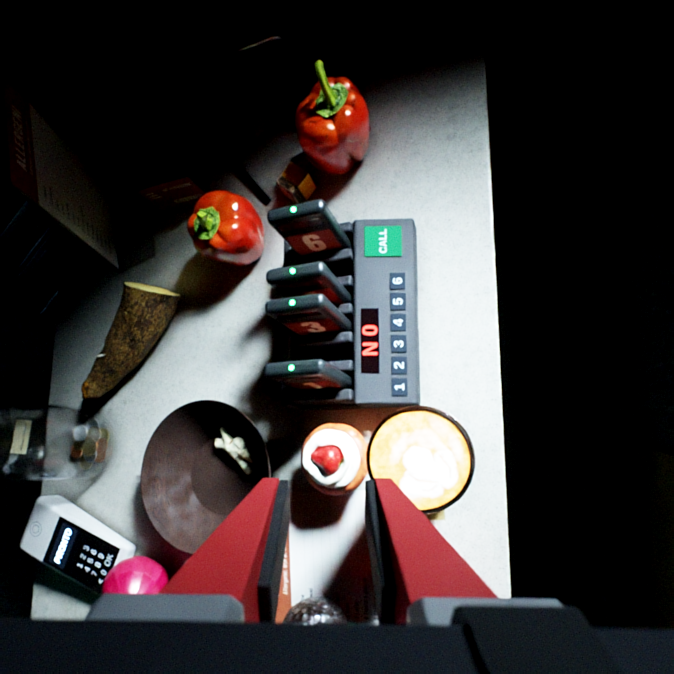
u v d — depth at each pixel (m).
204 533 0.553
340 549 0.511
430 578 0.058
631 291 1.258
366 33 0.582
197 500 0.586
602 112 1.342
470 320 0.489
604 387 1.253
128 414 0.651
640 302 1.246
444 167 0.521
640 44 1.327
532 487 1.289
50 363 2.087
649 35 1.321
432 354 0.500
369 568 0.496
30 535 0.634
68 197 0.595
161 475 0.580
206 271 0.631
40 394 2.087
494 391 0.471
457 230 0.507
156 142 0.699
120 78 0.746
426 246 0.518
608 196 1.309
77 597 0.645
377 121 0.561
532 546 1.271
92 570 0.606
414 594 0.055
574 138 1.363
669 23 1.305
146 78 0.723
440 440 0.357
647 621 1.144
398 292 0.492
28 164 0.528
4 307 2.260
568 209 1.344
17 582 1.994
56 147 0.597
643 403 1.215
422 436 0.363
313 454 0.464
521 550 1.280
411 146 0.540
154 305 0.592
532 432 1.306
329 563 0.514
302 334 0.509
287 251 0.526
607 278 1.284
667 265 1.234
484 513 0.461
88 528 0.613
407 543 0.068
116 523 0.635
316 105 0.500
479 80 0.519
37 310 1.762
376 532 0.078
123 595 0.051
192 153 0.667
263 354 0.580
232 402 0.589
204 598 0.050
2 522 2.076
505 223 1.407
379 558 0.071
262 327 0.586
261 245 0.577
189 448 0.592
